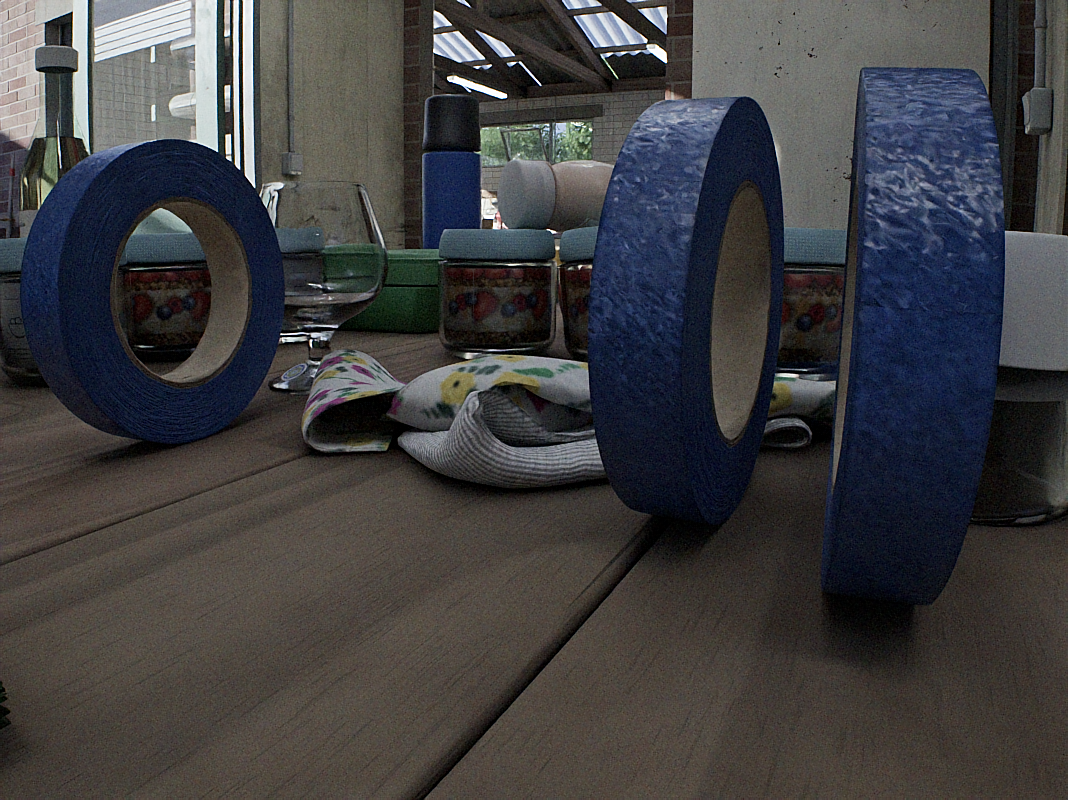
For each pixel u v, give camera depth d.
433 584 0.192
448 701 0.142
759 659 0.156
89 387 0.266
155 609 0.173
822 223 2.372
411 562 0.205
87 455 0.296
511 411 0.271
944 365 0.121
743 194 0.231
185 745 0.124
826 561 0.170
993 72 2.116
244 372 0.347
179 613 0.171
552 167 0.551
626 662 0.156
